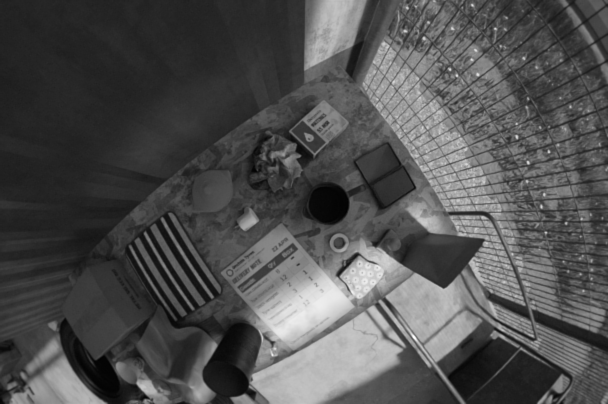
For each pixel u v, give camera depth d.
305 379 1.293
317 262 0.590
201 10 0.328
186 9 0.307
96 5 0.183
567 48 1.401
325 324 0.577
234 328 0.539
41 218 0.431
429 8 1.419
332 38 0.826
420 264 0.497
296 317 0.579
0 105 0.145
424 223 0.596
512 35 1.346
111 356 0.686
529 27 1.448
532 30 1.461
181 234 0.590
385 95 1.419
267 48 0.572
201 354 0.527
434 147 1.392
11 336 0.594
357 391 1.283
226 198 0.544
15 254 0.387
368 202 0.600
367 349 1.308
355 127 0.613
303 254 0.590
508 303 1.110
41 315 0.850
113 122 0.431
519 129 1.379
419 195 0.601
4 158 0.215
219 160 0.607
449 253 0.430
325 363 1.302
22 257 0.424
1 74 0.118
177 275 0.582
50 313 0.991
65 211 0.515
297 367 1.300
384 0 0.623
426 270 0.460
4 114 0.162
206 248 0.592
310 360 1.304
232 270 0.587
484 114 1.377
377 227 0.595
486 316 1.128
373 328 1.318
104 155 0.479
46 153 0.314
